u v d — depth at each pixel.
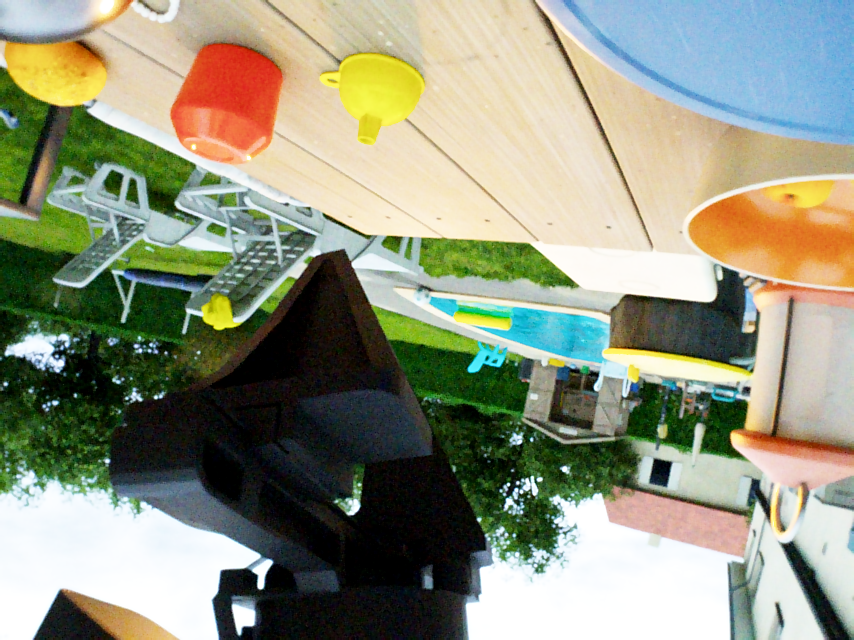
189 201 2.989
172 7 0.247
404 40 0.260
